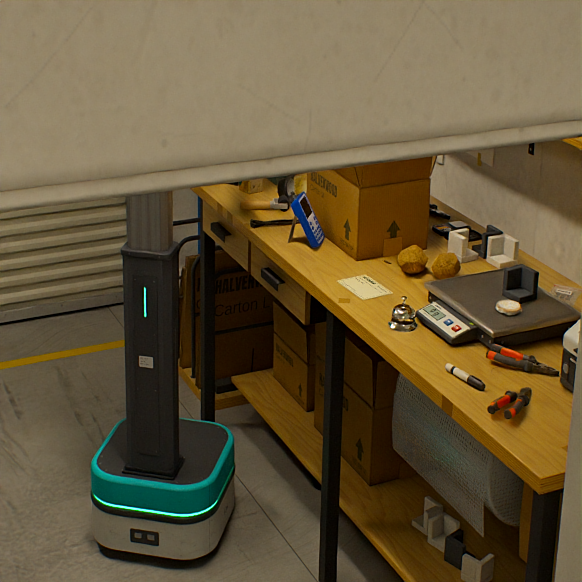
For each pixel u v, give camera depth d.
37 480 4.446
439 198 4.314
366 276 3.649
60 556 4.033
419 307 3.461
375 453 4.025
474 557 3.684
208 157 0.230
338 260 3.765
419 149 0.263
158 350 3.806
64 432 4.762
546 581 2.813
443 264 3.604
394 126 0.246
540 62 0.258
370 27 0.237
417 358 3.167
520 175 3.858
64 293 5.719
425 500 3.863
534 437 2.815
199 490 3.905
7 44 0.207
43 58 0.210
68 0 0.209
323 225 3.939
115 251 5.774
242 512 4.296
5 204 0.225
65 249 5.673
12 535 4.133
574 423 2.425
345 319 3.429
